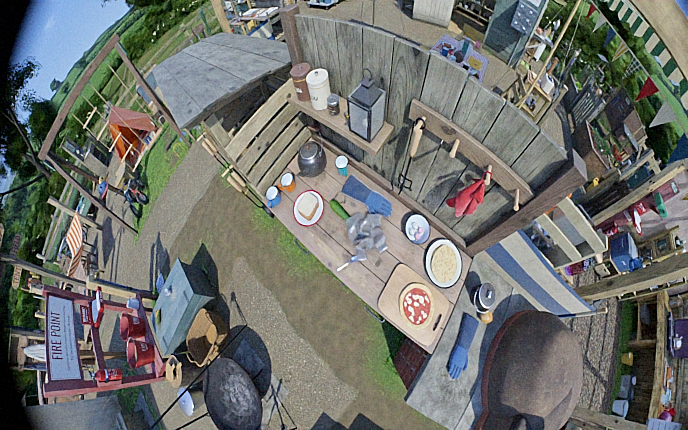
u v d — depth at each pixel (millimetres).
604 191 1514
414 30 3569
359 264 1004
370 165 1123
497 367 739
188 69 779
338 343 1624
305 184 1172
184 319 1294
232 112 1144
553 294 828
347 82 752
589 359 1188
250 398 1250
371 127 674
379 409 1397
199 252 1914
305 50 741
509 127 431
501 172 530
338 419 1364
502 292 986
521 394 544
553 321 651
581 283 1599
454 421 747
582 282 1601
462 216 865
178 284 1352
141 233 2003
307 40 686
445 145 660
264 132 963
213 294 1672
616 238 1313
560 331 573
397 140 821
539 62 3708
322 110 816
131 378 693
